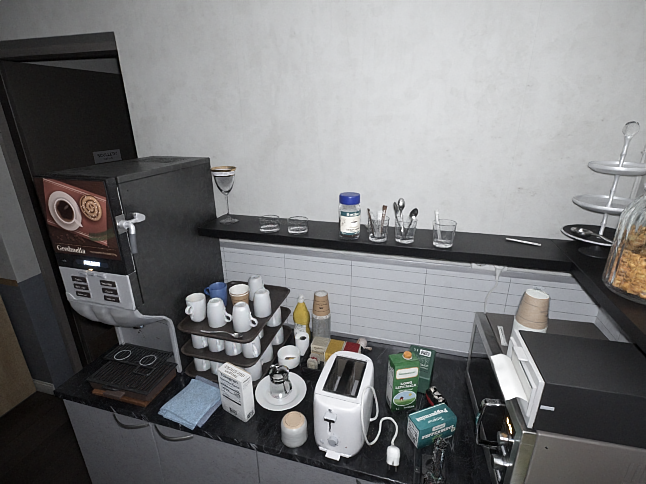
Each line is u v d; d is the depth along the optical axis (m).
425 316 1.420
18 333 2.279
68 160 2.243
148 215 1.108
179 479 1.261
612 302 0.796
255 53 1.260
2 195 1.980
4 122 1.927
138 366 1.245
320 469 1.035
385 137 1.235
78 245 1.057
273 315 1.436
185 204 1.280
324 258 1.458
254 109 1.332
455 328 1.401
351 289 1.472
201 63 1.328
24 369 2.327
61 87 2.156
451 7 1.055
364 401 0.982
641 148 1.044
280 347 1.469
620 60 0.989
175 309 1.277
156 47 1.356
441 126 1.173
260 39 1.239
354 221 1.175
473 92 1.114
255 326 1.263
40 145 2.078
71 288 1.135
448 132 1.174
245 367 1.230
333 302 1.519
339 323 1.548
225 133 1.398
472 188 1.213
